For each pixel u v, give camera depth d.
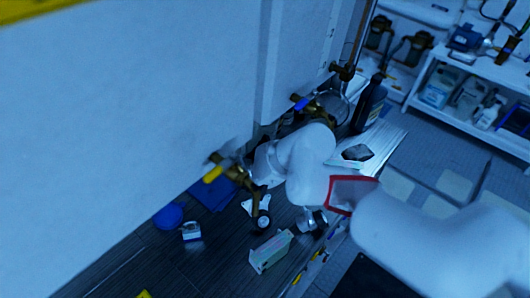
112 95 0.345
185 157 0.509
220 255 0.880
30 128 0.295
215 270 0.851
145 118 0.399
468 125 2.409
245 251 0.892
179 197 0.997
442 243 0.346
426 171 2.284
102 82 0.327
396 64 2.983
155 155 0.450
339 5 0.649
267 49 0.554
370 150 1.167
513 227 0.353
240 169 0.540
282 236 0.846
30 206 0.337
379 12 2.834
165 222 0.903
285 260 0.882
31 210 0.341
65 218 0.383
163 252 0.875
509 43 2.136
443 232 0.356
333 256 1.808
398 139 1.237
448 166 2.331
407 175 2.245
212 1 0.385
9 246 0.343
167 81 0.396
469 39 2.256
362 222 0.431
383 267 1.783
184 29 0.374
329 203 0.579
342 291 1.676
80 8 0.275
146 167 0.449
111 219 0.449
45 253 0.387
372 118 1.225
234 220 0.955
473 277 0.324
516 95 2.484
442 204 2.096
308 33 0.612
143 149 0.425
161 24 0.346
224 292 0.815
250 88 0.553
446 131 2.589
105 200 0.420
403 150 2.412
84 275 0.821
